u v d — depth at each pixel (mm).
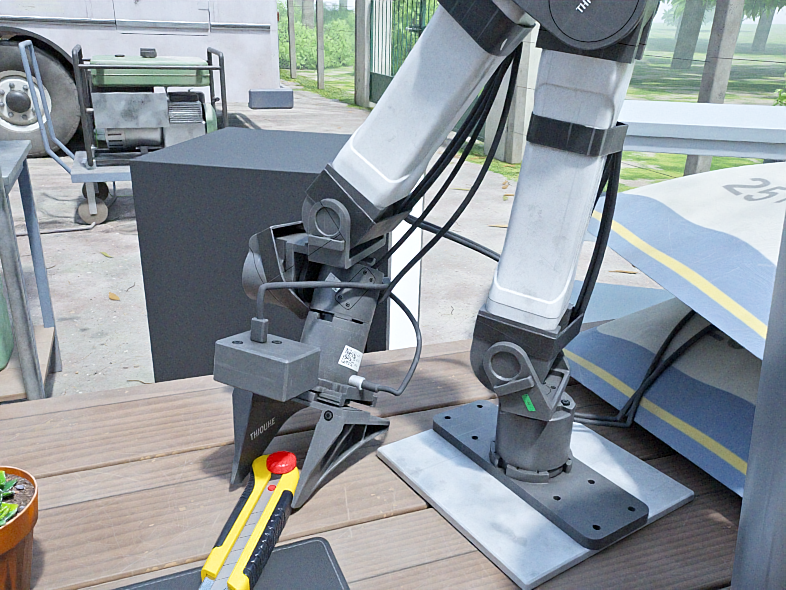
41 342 2145
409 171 541
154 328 1524
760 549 325
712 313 531
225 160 1413
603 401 740
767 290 528
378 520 556
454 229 3999
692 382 660
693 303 549
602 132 470
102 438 654
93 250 3480
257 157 1452
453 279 3225
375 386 593
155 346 1541
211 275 1450
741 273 552
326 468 582
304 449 644
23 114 5410
